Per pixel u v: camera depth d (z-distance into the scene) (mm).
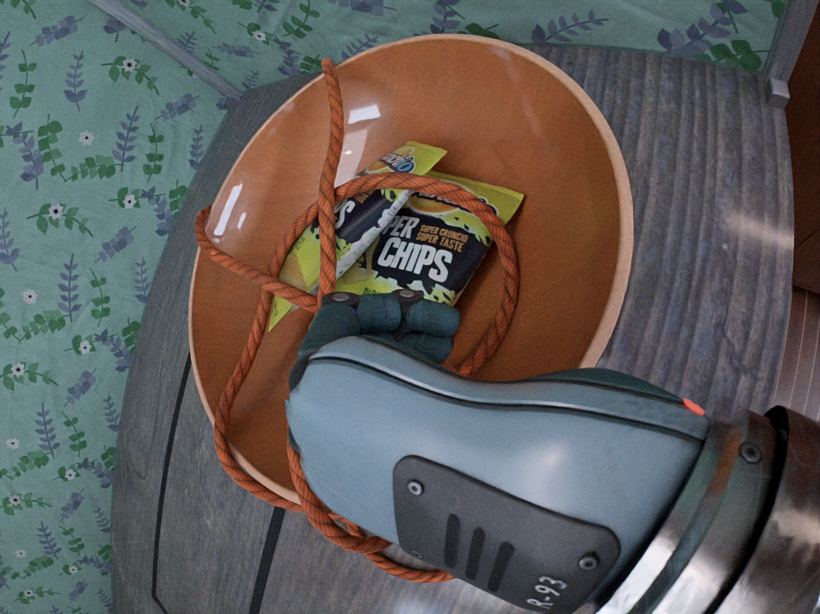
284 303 221
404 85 256
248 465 196
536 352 187
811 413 613
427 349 124
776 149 182
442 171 279
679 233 212
